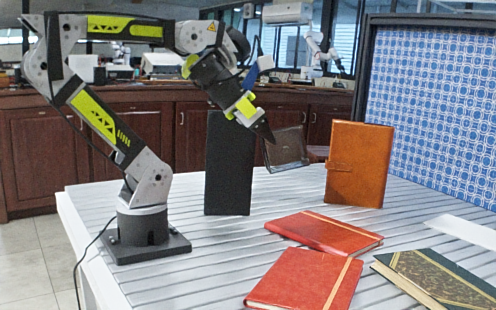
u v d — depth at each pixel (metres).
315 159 2.359
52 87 0.524
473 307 0.639
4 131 2.344
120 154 0.705
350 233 0.897
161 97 2.948
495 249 0.948
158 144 3.069
